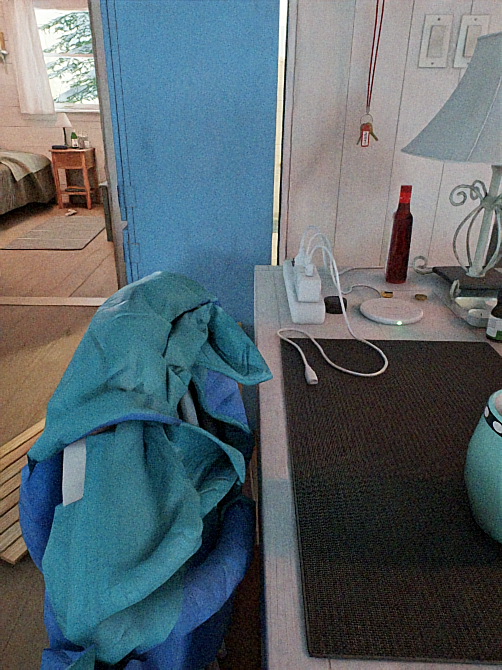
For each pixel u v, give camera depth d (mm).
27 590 1193
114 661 254
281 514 410
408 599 340
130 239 1489
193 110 1343
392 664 303
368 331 746
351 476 450
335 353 673
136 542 263
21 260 3649
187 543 268
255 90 1322
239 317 1593
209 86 1319
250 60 1294
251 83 1316
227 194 1434
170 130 1364
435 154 782
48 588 280
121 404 327
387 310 795
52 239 4176
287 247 1493
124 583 240
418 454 481
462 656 306
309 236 1479
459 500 425
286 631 320
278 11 1250
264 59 1293
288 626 323
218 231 1478
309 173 1405
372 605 336
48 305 2846
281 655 306
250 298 1566
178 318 498
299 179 1411
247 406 1733
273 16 1254
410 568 362
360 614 330
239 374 491
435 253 1499
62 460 352
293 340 709
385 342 707
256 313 806
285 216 1452
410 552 375
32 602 1165
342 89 1317
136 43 1279
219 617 423
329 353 673
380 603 337
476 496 378
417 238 1480
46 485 335
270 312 810
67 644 274
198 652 371
